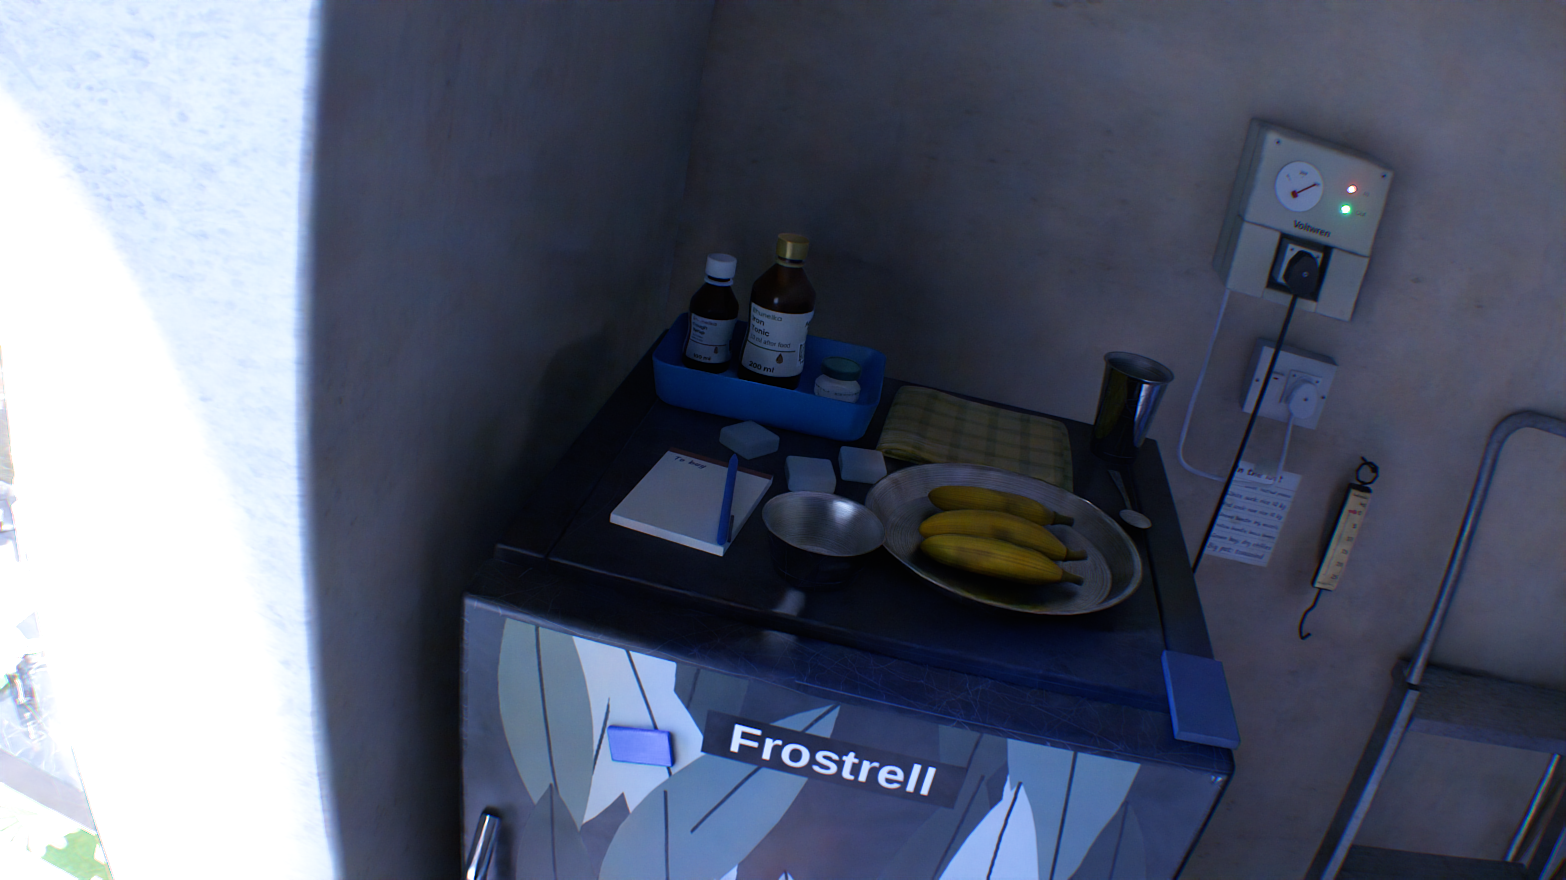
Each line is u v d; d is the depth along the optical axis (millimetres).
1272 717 1636
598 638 754
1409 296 1350
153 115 552
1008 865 781
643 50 1111
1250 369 1418
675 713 769
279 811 760
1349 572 1520
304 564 658
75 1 530
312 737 718
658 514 879
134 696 743
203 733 742
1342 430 1439
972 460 1062
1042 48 1314
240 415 620
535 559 818
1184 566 962
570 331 1113
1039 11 1296
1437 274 1330
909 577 875
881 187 1417
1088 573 923
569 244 1040
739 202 1454
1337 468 1462
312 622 680
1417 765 1633
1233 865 1767
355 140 590
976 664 794
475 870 819
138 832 818
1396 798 1665
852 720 748
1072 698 768
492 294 871
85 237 591
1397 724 1449
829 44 1354
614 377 1336
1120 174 1360
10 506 1822
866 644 801
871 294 1476
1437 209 1297
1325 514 1491
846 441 1067
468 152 752
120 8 529
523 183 876
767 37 1362
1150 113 1323
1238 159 1325
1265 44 1261
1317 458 1461
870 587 853
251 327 595
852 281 1473
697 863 827
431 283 748
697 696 760
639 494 901
